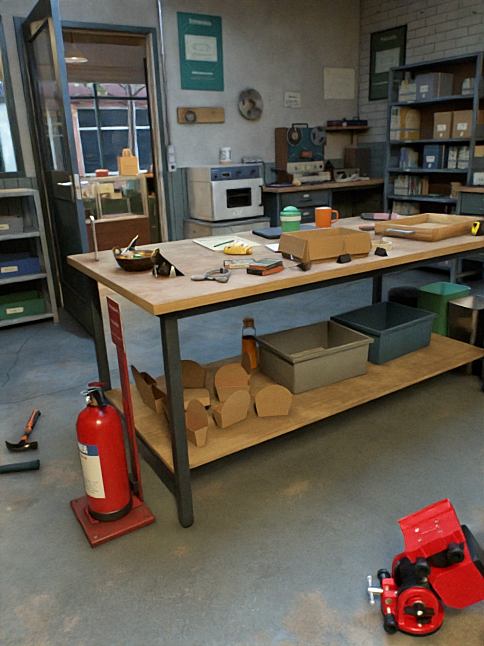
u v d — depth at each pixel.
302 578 1.499
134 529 1.712
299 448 2.151
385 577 1.431
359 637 1.308
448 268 4.560
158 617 1.389
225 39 4.480
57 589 1.491
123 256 1.837
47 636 1.343
